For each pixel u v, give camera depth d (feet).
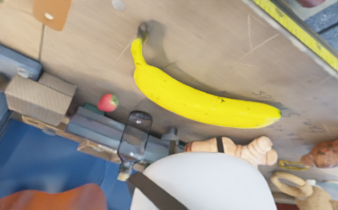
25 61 0.889
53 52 0.838
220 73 0.711
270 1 0.530
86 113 1.164
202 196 0.321
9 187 2.072
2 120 1.267
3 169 2.094
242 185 0.340
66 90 1.017
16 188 2.096
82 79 0.978
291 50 0.562
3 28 0.778
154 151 1.443
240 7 0.490
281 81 0.675
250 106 0.772
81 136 1.326
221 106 0.769
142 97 0.993
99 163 2.504
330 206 1.350
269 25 0.513
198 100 0.766
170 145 0.499
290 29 0.537
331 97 0.685
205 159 0.381
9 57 0.865
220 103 0.775
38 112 1.039
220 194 0.322
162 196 0.310
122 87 0.954
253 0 0.489
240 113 0.763
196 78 0.766
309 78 0.635
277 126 0.932
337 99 0.687
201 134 1.219
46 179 2.218
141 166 2.385
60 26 0.679
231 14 0.511
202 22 0.551
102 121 1.194
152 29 0.612
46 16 0.655
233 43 0.587
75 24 0.669
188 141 1.375
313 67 0.594
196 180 0.345
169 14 0.553
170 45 0.651
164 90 0.737
